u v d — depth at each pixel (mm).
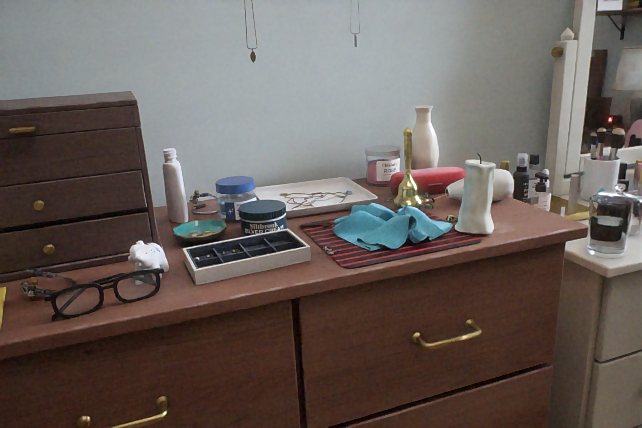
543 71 1317
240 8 1026
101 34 955
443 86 1230
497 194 953
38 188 716
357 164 1208
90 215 760
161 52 998
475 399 874
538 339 887
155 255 698
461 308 807
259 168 1129
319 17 1084
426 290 774
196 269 683
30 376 607
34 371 607
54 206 730
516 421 925
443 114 1251
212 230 879
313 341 729
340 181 1148
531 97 1326
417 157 1147
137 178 761
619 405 1051
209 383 691
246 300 659
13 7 898
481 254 772
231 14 1023
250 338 693
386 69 1168
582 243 1020
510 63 1276
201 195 1028
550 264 848
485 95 1277
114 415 657
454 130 1274
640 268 935
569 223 846
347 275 702
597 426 1045
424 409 839
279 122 1117
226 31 1029
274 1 1044
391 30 1147
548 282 857
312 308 714
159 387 667
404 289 759
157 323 627
